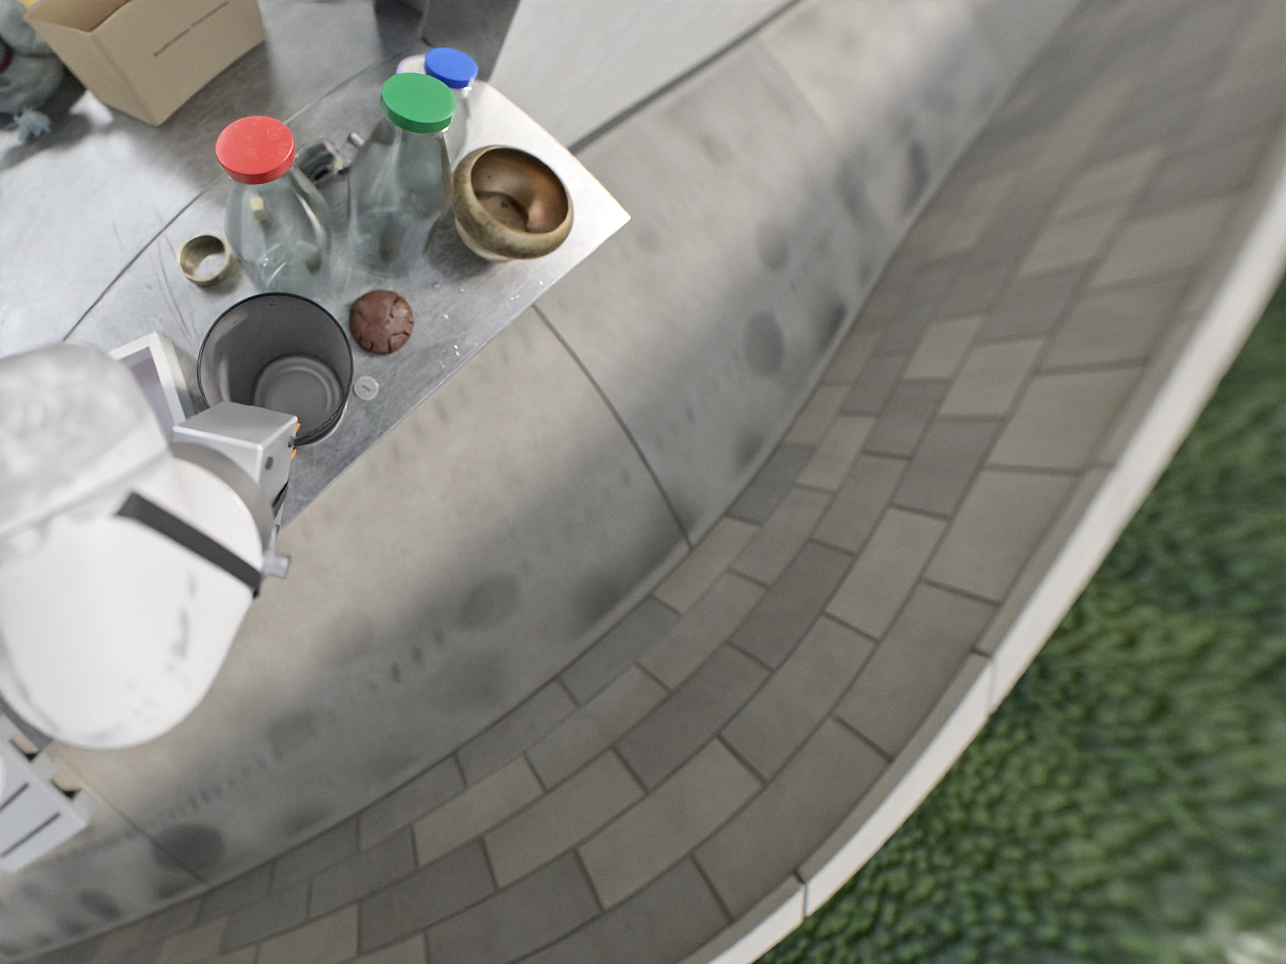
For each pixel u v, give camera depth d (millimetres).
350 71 351
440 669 1525
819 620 628
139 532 118
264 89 375
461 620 1469
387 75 345
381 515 1427
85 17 260
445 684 1535
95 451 109
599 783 985
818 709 524
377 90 356
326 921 1325
